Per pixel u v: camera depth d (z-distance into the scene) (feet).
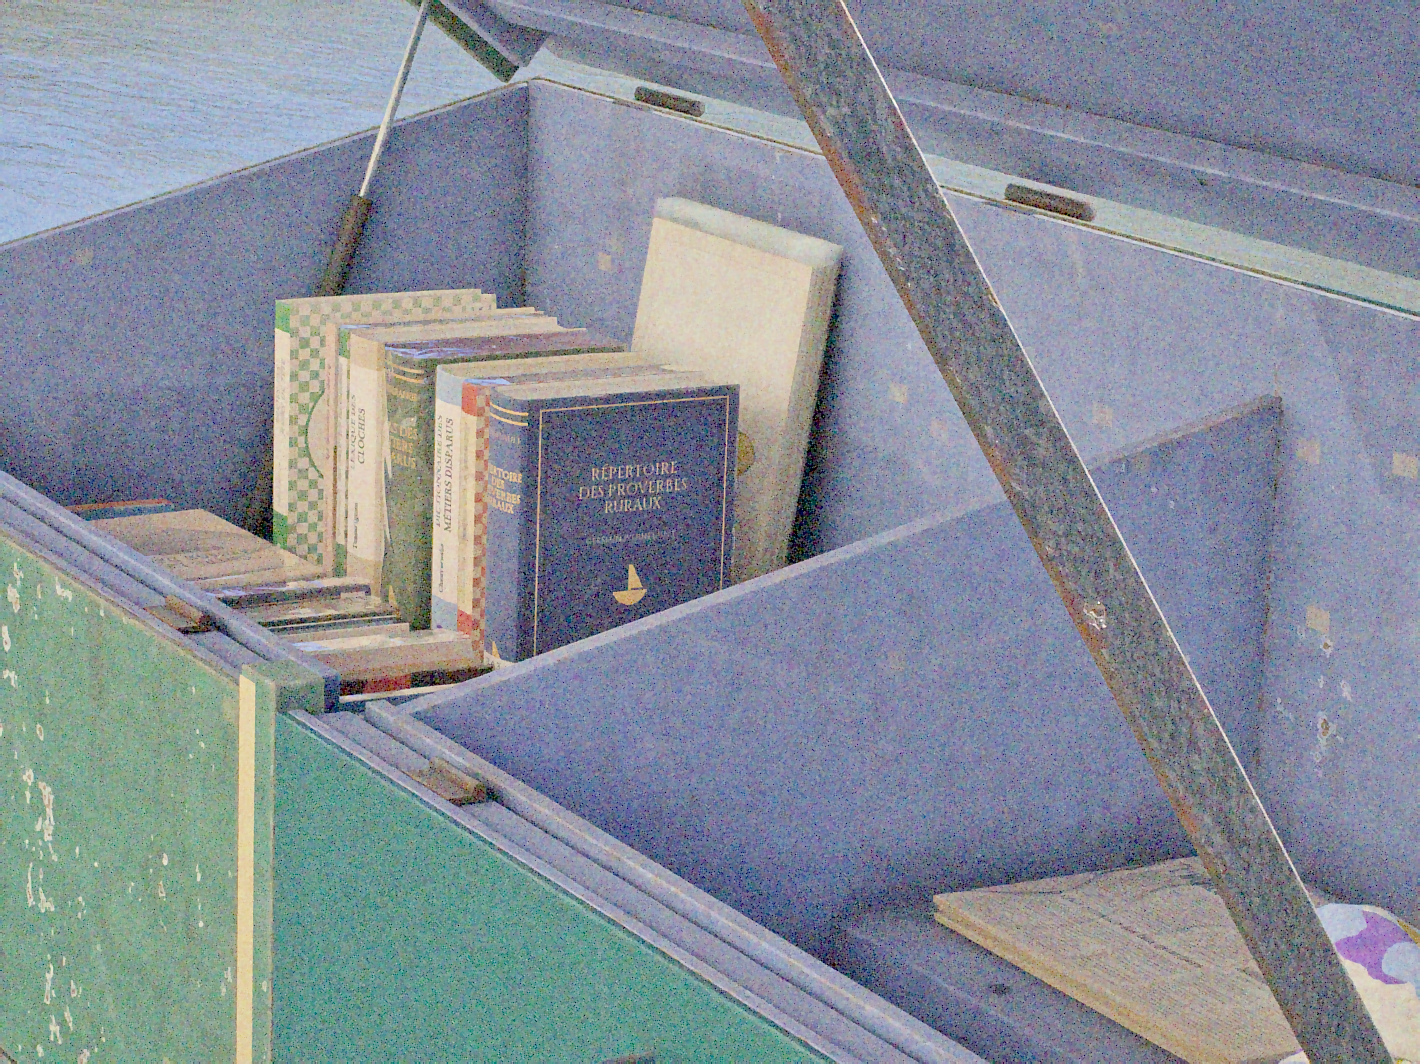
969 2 7.822
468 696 7.128
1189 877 7.771
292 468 9.859
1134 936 7.420
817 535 9.467
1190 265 8.091
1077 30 7.549
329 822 6.725
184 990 7.374
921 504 9.054
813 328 9.256
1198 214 8.171
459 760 6.641
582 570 8.908
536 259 10.621
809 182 9.365
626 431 8.884
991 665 7.665
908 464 9.088
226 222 10.244
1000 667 7.676
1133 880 7.741
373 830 6.570
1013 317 8.666
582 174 10.353
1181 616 7.860
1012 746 7.731
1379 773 7.696
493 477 8.866
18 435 10.098
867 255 9.167
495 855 6.176
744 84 9.602
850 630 7.491
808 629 7.445
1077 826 7.849
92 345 10.141
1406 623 7.588
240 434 10.392
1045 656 7.722
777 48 3.228
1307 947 3.706
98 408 10.186
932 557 7.544
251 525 10.378
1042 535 3.459
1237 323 7.971
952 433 8.917
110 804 7.632
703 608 7.326
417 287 10.545
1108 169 8.017
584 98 10.308
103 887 7.703
